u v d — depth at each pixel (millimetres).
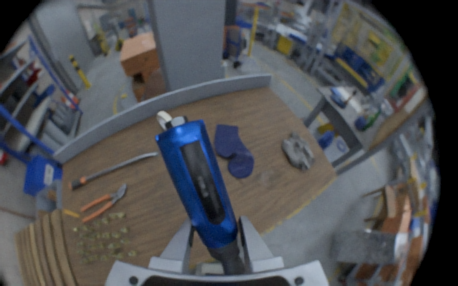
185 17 350
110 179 438
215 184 103
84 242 338
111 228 370
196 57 562
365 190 1198
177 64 562
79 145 457
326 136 1038
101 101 1902
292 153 447
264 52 2669
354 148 594
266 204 404
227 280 55
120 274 58
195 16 357
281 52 2827
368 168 1342
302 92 1956
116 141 504
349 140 647
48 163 962
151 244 357
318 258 949
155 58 1067
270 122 535
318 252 977
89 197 408
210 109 560
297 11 2974
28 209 659
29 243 346
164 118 425
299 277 50
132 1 4935
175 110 560
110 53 3240
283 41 2374
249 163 448
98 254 328
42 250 359
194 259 343
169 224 383
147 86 1324
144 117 537
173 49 480
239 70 2131
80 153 488
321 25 1118
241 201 410
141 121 542
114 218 384
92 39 2718
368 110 687
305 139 504
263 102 586
